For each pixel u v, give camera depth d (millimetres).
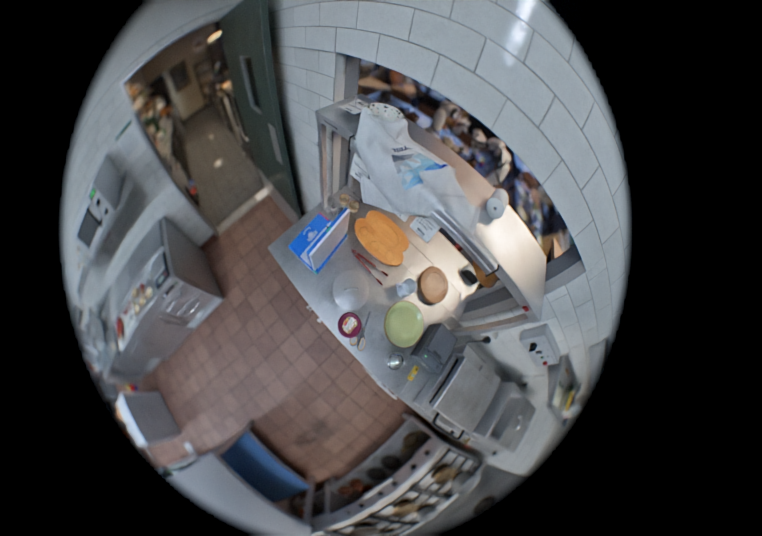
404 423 1062
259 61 623
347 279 949
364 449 1015
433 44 277
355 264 1002
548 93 121
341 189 1245
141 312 664
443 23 216
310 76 662
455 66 279
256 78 748
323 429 1123
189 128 3301
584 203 128
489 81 237
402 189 498
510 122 253
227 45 728
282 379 1342
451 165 537
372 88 2763
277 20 508
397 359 694
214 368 1247
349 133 571
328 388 1348
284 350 1485
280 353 1465
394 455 859
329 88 640
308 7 386
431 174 471
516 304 474
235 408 1081
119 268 712
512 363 575
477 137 1349
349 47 444
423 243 1096
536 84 138
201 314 1334
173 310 985
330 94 659
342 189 1246
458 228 420
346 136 592
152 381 806
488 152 3597
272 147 1175
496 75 213
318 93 703
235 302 1636
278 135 976
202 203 2183
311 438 1056
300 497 543
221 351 1359
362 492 572
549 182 223
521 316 377
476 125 3509
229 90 1497
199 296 1230
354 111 604
